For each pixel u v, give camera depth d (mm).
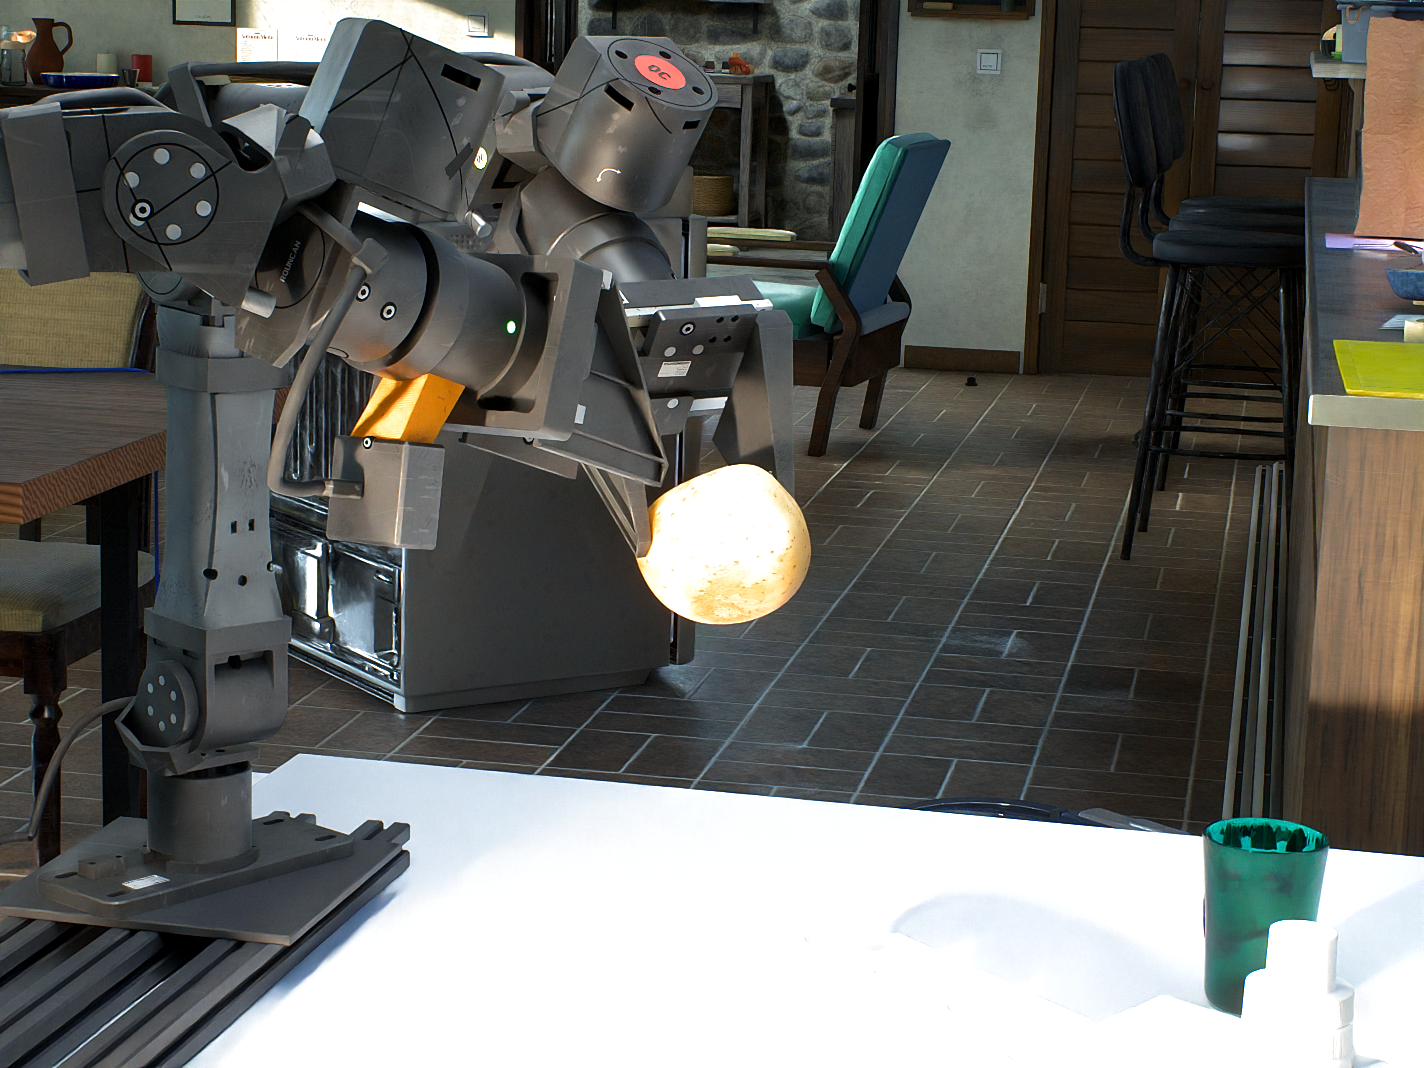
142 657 4211
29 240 1049
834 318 8122
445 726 5072
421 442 1142
